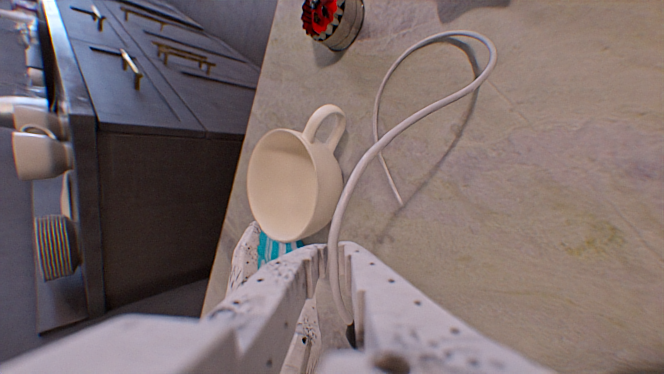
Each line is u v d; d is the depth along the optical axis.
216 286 0.542
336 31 0.230
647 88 0.130
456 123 0.192
